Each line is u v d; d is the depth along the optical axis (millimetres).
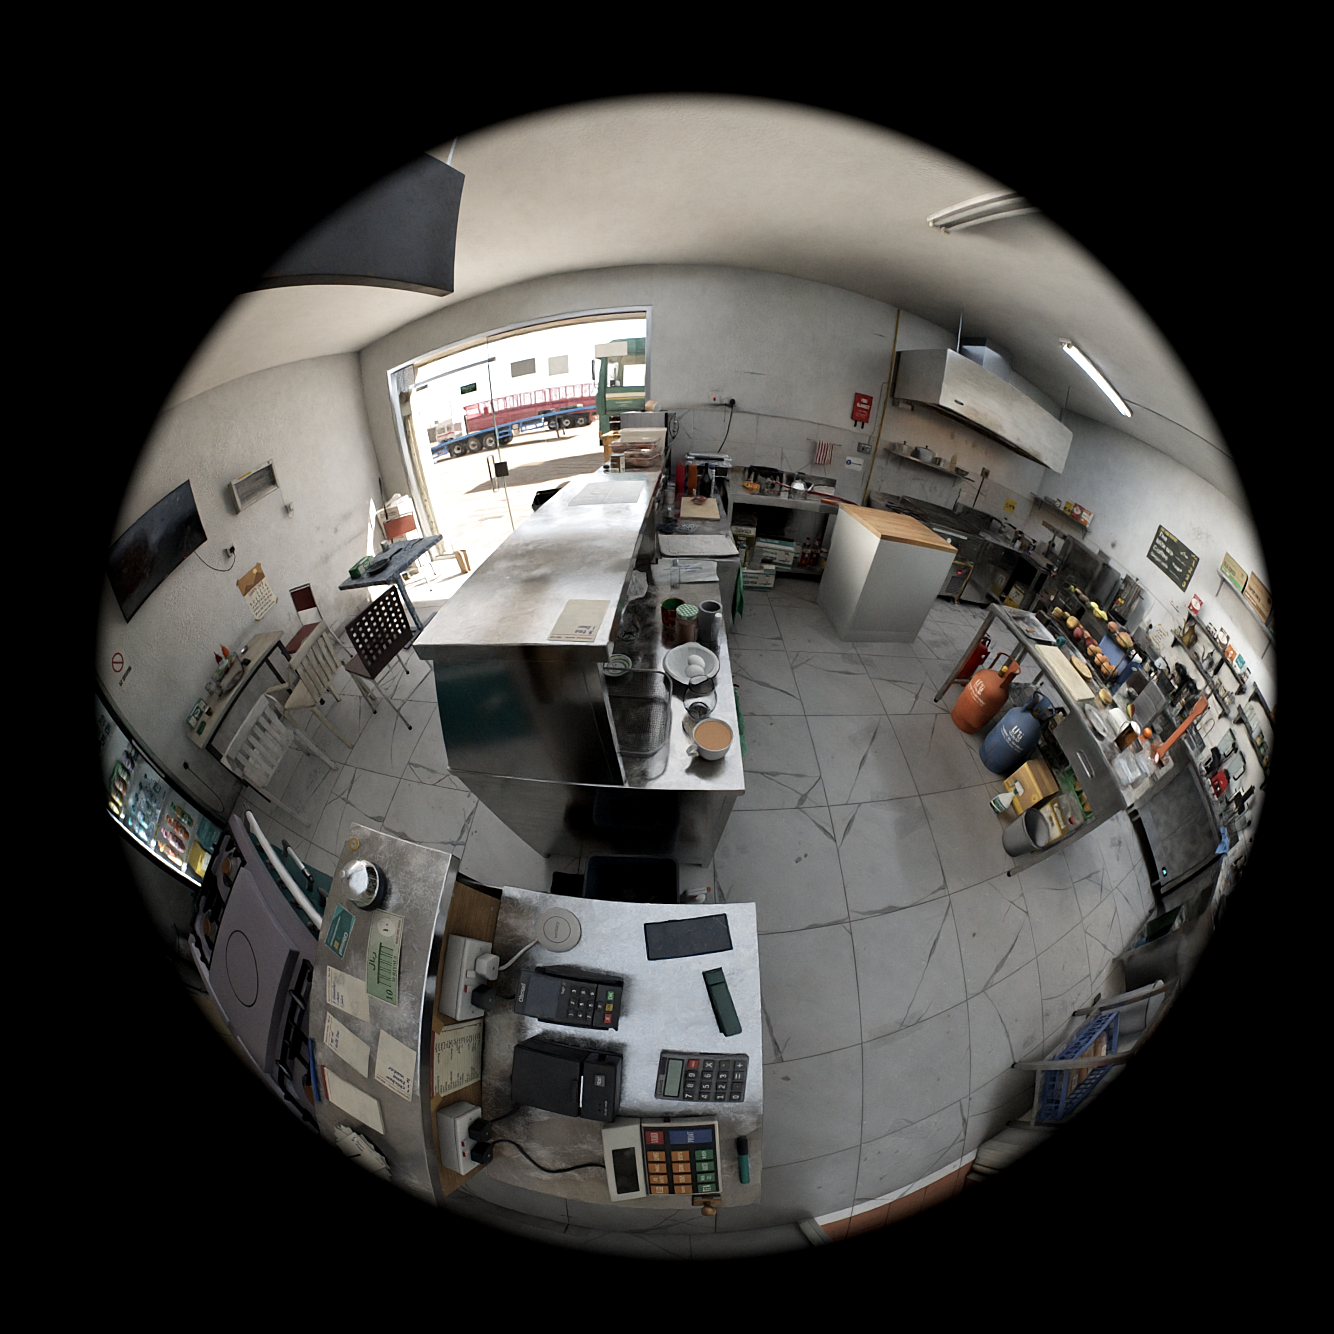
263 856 427
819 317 1763
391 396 1959
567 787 768
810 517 3280
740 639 2491
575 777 736
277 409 842
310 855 1038
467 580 586
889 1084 544
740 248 1127
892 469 2781
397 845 387
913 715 2010
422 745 1703
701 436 2721
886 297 1379
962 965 890
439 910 336
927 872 1275
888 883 1265
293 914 327
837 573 2509
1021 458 2277
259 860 368
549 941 493
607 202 542
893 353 1868
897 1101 458
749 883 1314
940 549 1933
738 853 1415
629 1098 282
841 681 2218
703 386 2365
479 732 618
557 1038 360
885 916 1152
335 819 1246
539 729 602
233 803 973
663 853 1178
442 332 1613
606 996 378
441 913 339
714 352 2121
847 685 2192
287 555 1594
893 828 1467
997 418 1552
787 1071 693
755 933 534
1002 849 1282
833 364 2095
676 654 1043
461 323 1602
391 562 1901
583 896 924
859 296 1513
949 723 1959
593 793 795
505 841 1379
